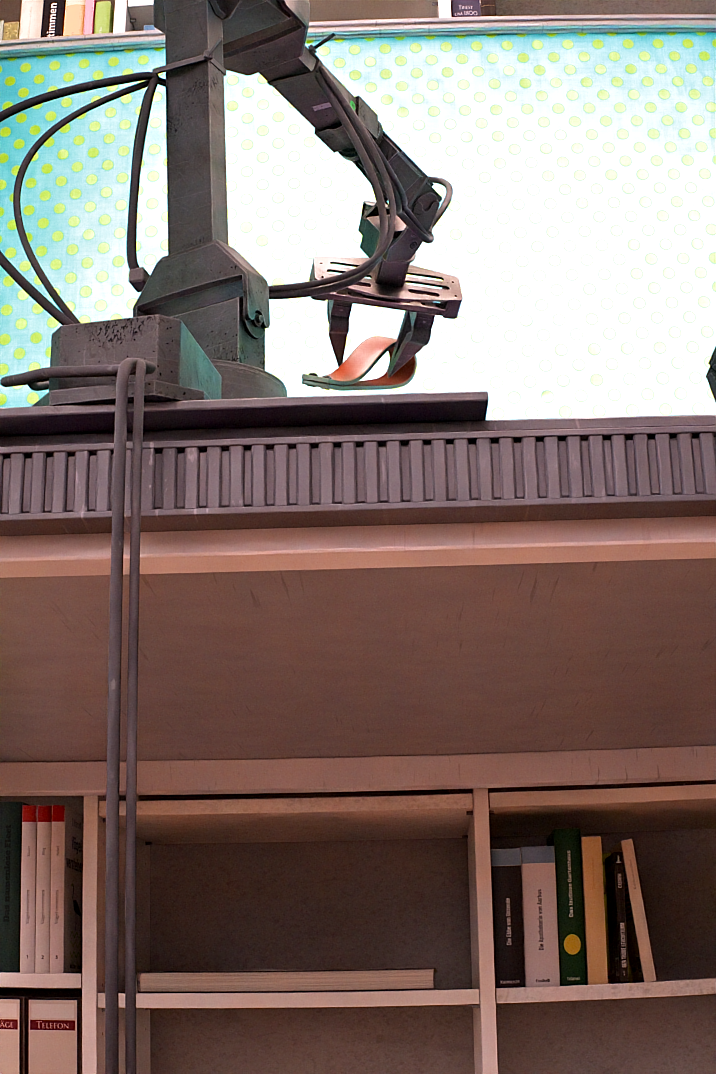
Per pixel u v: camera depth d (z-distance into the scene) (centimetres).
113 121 218.5
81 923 207.8
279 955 234.9
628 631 125.7
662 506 85.1
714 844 236.3
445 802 198.5
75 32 236.7
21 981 194.4
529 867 196.4
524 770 185.1
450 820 211.6
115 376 89.2
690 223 210.6
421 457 85.6
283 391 107.5
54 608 115.0
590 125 215.6
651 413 202.7
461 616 119.5
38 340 208.8
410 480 85.3
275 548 88.6
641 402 203.2
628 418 90.3
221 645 127.6
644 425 90.2
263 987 193.7
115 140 217.5
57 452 86.4
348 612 117.6
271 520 86.2
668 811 209.1
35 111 219.5
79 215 214.2
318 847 239.4
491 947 192.7
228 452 86.4
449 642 128.1
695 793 197.1
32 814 201.7
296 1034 231.3
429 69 219.1
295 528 88.9
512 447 85.6
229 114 218.0
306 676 140.2
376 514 85.6
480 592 112.7
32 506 85.6
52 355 91.3
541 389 204.2
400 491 85.1
